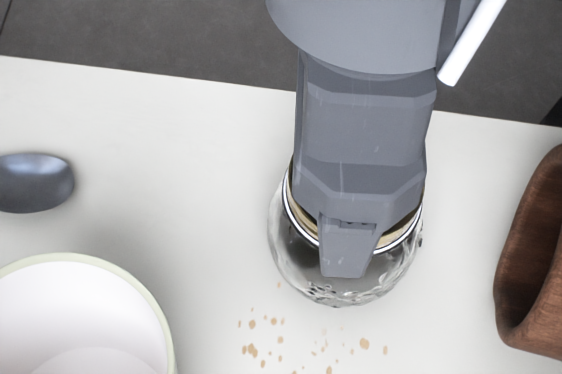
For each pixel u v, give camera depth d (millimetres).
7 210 528
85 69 587
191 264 529
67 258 397
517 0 1795
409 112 364
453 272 535
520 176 567
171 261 529
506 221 552
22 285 409
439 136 578
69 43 1689
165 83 585
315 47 346
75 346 496
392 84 365
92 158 557
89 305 445
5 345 442
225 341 509
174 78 587
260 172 559
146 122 571
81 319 462
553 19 1778
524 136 581
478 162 570
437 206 555
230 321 514
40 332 461
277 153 566
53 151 558
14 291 410
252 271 529
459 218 552
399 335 516
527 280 522
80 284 421
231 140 568
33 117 568
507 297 506
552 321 431
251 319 515
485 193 560
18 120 567
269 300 521
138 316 429
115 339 485
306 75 377
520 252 521
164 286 522
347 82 365
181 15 1731
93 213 540
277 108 581
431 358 510
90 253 528
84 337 486
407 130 372
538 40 1751
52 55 1675
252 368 502
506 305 499
